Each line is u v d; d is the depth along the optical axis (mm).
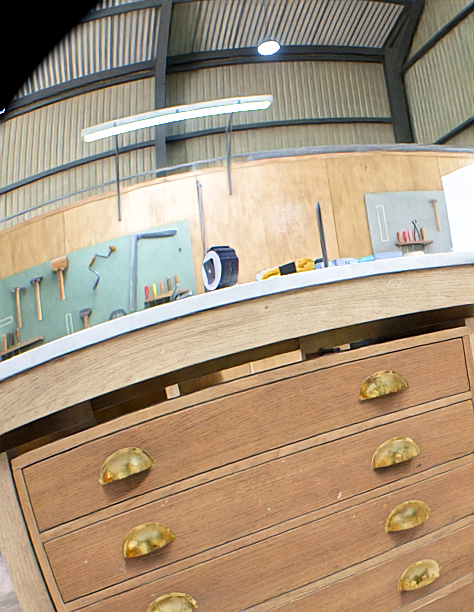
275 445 811
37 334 2760
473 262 946
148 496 697
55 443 596
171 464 715
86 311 2951
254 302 738
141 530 688
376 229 4276
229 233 3574
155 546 688
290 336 780
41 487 587
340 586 908
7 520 571
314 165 3865
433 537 1008
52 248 2716
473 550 1068
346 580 914
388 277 861
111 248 2970
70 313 2907
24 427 708
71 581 627
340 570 910
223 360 1893
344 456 884
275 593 839
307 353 2001
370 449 910
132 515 684
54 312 2821
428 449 978
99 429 639
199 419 733
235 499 783
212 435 749
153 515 705
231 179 3486
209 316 700
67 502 616
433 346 955
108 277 3046
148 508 699
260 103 2924
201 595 763
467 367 1004
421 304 905
